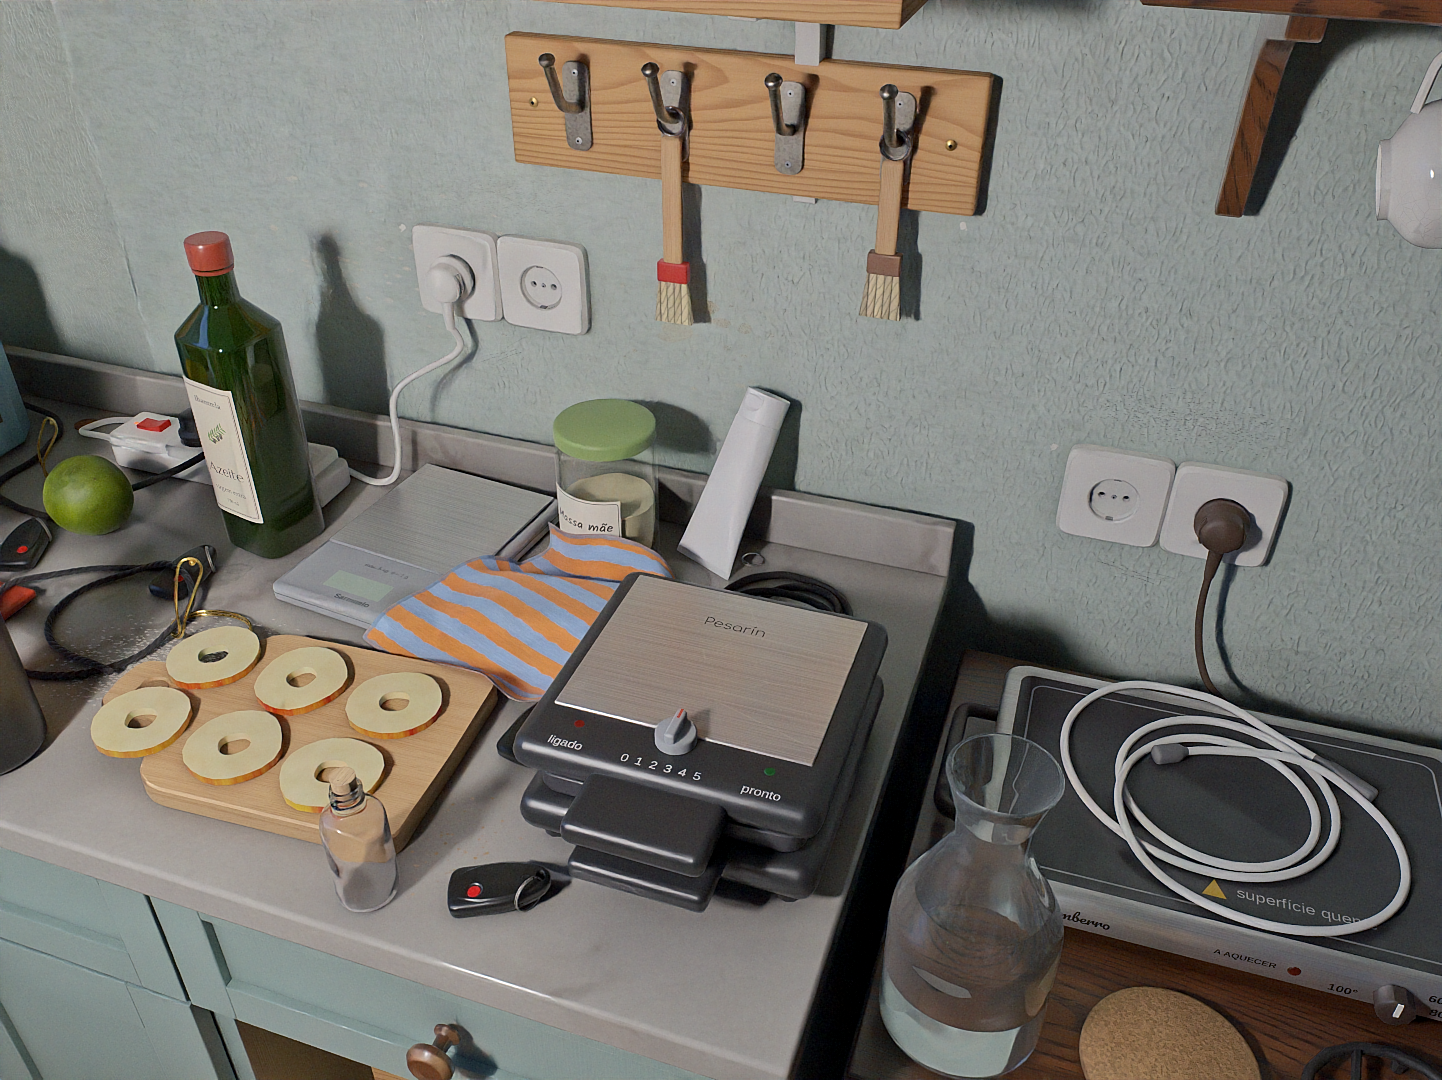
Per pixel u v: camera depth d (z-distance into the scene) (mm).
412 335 1133
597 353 1076
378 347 1154
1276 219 834
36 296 1268
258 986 898
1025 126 855
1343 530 939
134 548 1071
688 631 831
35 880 924
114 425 1251
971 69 846
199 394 980
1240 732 942
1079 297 908
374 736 850
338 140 1045
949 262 926
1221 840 852
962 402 986
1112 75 819
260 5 1000
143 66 1070
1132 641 1056
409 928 742
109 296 1233
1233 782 898
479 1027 824
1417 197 648
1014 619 1084
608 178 981
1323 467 917
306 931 752
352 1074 1175
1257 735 933
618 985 710
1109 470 963
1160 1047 757
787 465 1075
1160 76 809
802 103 876
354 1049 885
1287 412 903
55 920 947
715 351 1036
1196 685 1059
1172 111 819
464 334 1113
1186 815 871
